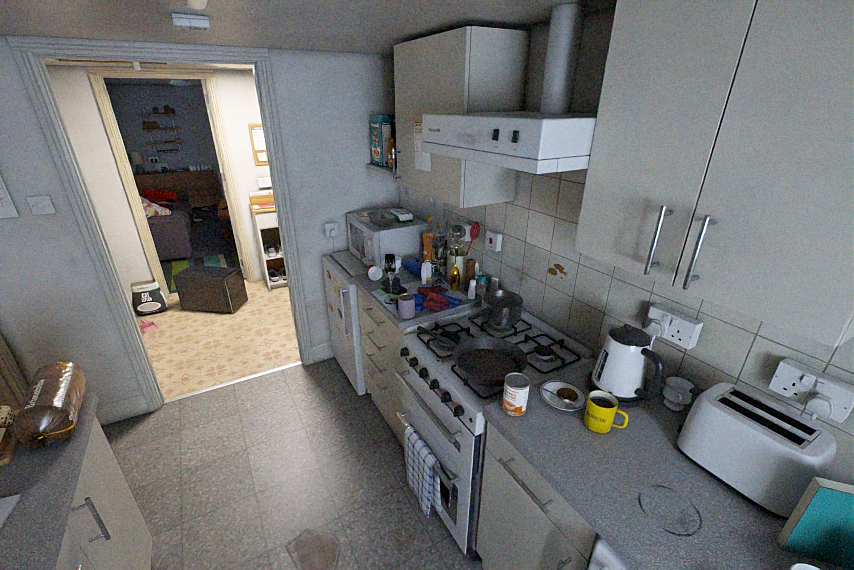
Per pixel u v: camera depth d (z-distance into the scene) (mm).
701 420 1015
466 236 2134
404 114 1911
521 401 1200
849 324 709
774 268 771
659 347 1332
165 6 1184
